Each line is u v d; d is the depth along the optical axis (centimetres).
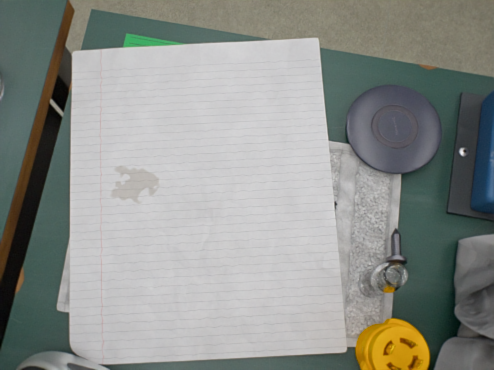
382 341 53.7
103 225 64.0
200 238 63.6
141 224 64.0
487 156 61.0
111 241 63.6
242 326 61.6
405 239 63.9
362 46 152.7
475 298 58.4
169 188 64.8
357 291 62.4
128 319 61.9
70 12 69.5
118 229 63.9
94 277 62.9
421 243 63.8
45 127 85.0
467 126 65.9
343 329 61.5
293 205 64.3
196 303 62.2
